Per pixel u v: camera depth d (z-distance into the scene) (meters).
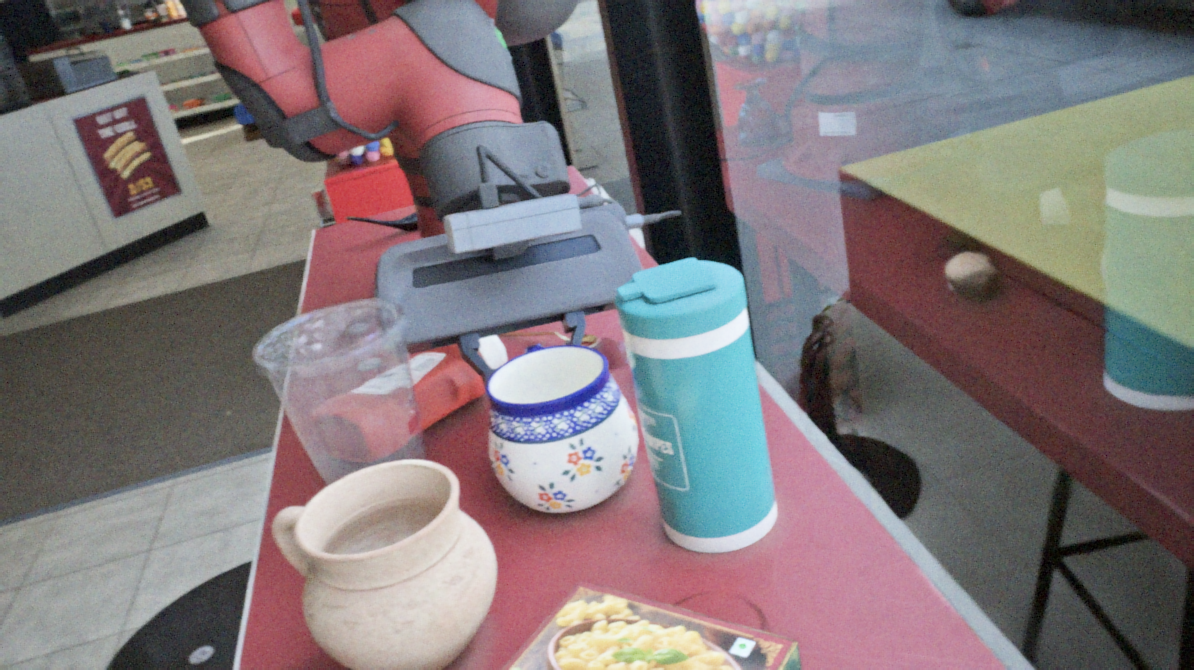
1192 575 0.620
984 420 0.833
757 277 3.302
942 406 0.905
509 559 0.643
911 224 0.870
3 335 4.326
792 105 5.320
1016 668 0.902
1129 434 0.645
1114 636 0.727
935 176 0.912
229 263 4.683
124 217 5.023
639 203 1.200
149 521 2.619
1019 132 0.980
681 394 0.562
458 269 0.721
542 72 2.348
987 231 0.774
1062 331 0.687
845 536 0.598
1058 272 0.685
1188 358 0.571
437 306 0.708
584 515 0.671
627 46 1.105
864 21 7.137
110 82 4.961
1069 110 1.013
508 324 0.720
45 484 2.922
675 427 0.574
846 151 4.381
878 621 0.530
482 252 0.726
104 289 4.697
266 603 0.651
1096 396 0.669
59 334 4.186
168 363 3.624
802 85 5.698
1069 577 0.767
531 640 0.513
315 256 1.342
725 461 0.580
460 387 0.816
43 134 4.670
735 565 0.594
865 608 0.540
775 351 2.799
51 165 4.710
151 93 5.100
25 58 5.087
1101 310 0.638
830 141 4.569
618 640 0.500
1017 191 0.838
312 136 0.766
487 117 0.731
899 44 6.193
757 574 0.583
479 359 0.712
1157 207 0.752
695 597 0.575
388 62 0.745
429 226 1.104
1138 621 0.692
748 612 0.555
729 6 9.148
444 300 0.710
